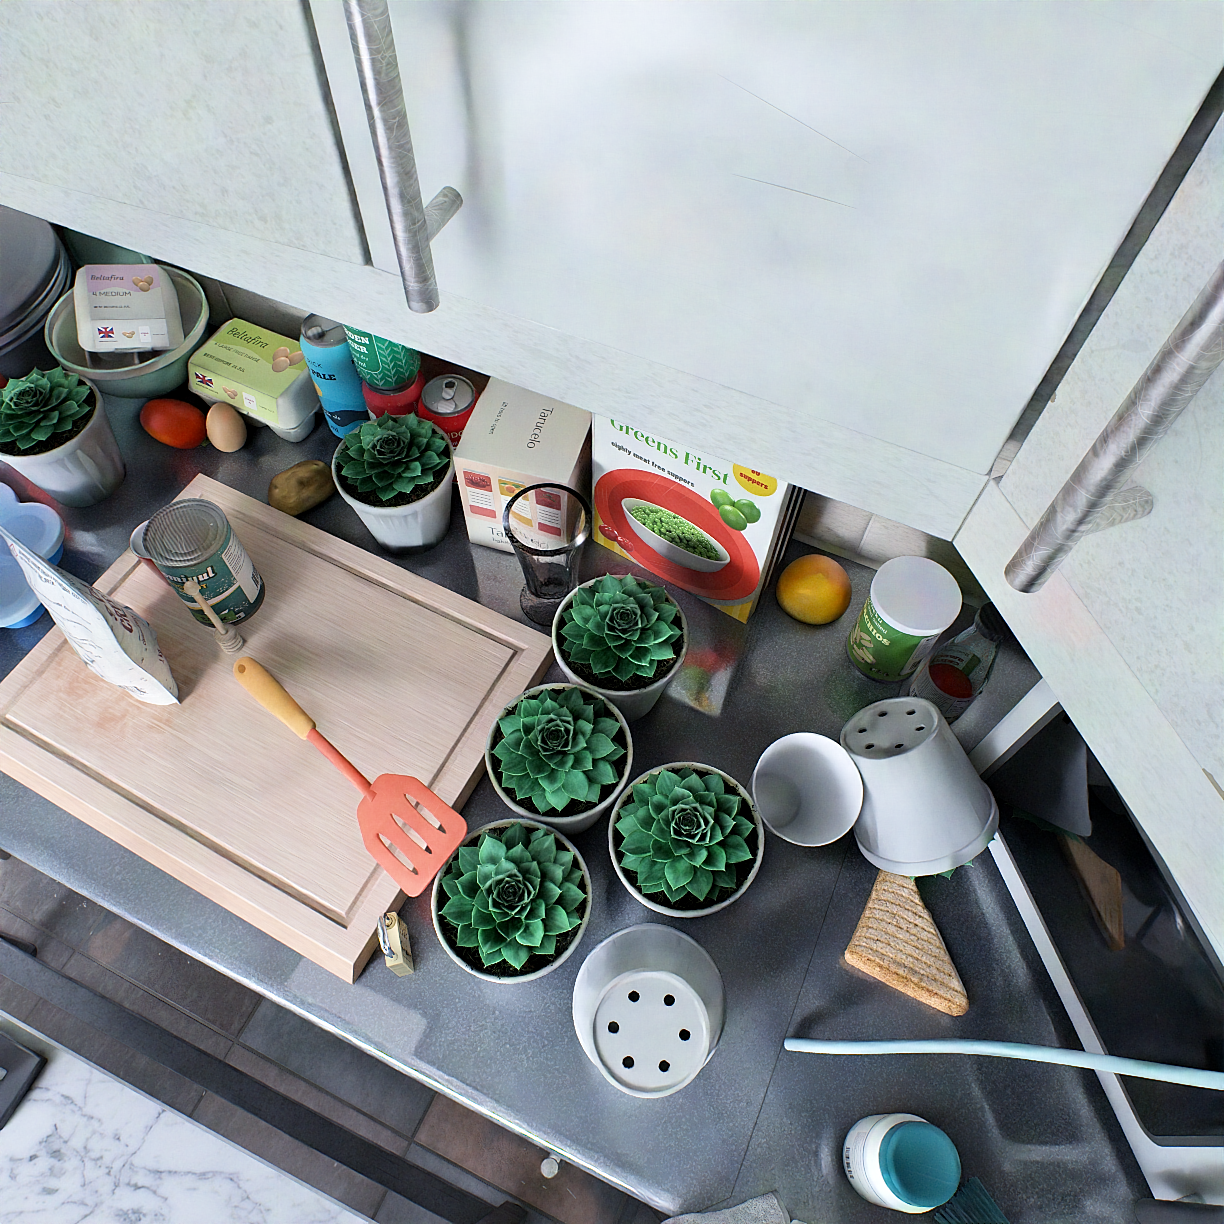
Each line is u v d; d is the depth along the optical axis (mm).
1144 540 299
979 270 298
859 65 263
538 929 642
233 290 1052
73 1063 745
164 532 787
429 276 365
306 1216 694
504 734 722
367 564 900
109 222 495
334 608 873
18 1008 1542
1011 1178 668
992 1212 650
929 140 271
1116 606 321
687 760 835
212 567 785
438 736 808
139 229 488
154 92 384
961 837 701
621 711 808
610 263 363
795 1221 644
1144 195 257
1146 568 302
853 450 393
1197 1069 530
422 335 458
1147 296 270
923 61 254
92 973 1575
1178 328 220
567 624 772
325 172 389
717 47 276
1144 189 256
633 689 764
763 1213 647
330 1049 1522
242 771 787
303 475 943
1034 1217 655
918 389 347
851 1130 671
